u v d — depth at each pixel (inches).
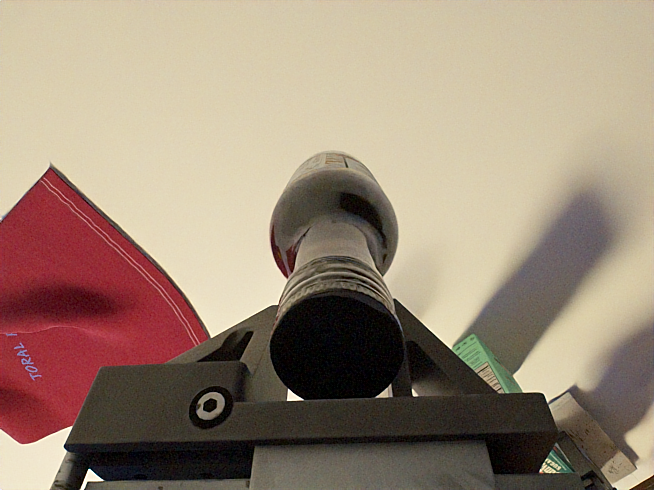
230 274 21.26
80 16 18.01
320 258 4.50
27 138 19.54
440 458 2.79
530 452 2.97
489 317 21.62
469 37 17.91
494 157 19.32
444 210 20.08
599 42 17.85
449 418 2.88
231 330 4.57
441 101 18.67
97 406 3.24
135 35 18.18
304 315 3.72
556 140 19.04
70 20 18.07
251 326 4.63
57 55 18.48
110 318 21.11
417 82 18.47
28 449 24.73
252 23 17.94
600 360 22.19
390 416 2.94
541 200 19.83
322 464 2.85
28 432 23.25
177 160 19.68
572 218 20.05
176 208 20.34
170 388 3.28
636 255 20.50
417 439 2.87
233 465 3.23
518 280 21.01
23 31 18.23
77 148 19.62
